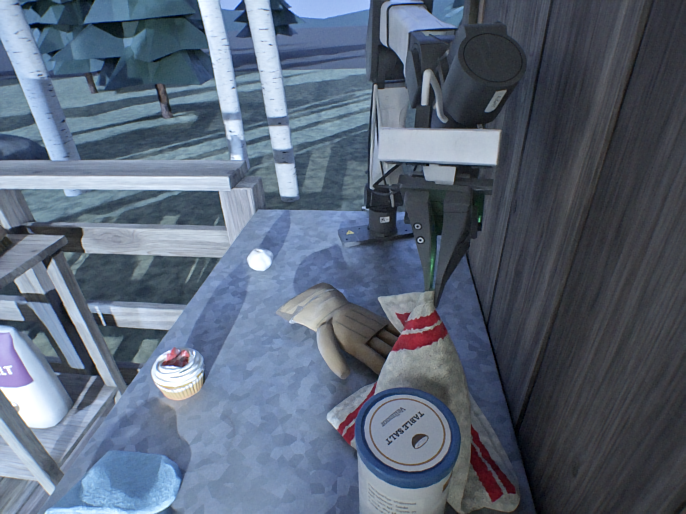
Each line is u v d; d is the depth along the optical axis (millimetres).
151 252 1168
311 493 414
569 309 346
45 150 4334
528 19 474
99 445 469
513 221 514
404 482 287
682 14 215
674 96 221
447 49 393
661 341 226
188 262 2498
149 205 3312
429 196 334
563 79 371
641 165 250
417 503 306
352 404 499
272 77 2764
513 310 503
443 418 330
